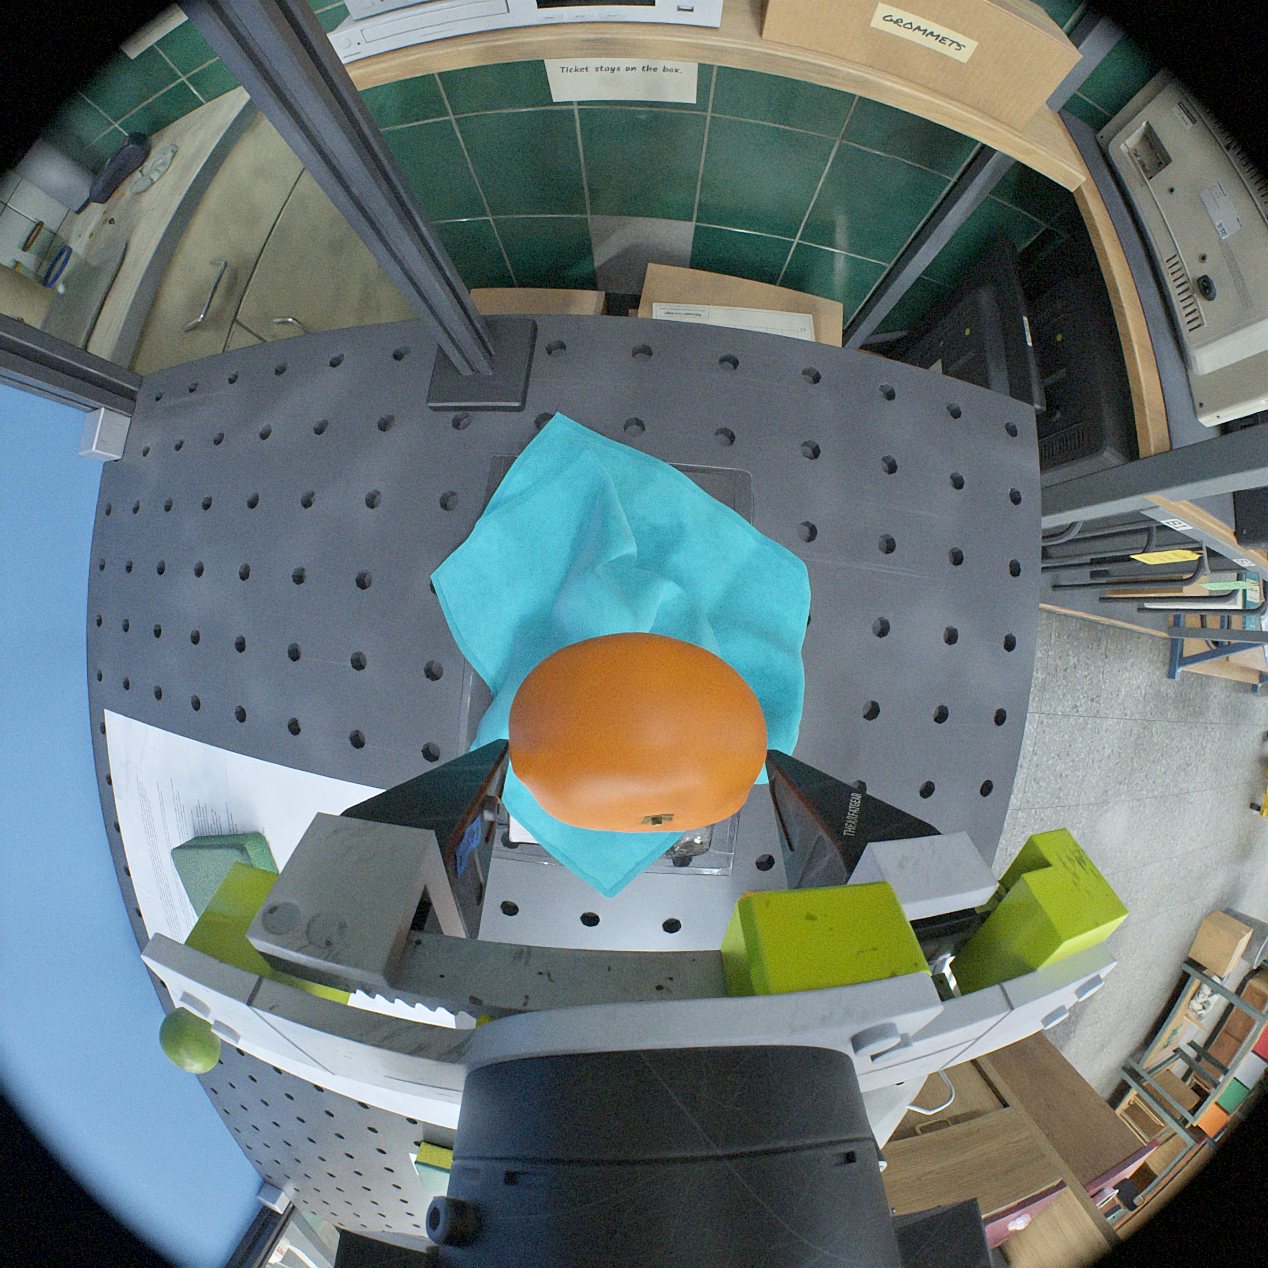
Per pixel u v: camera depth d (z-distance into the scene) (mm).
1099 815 1173
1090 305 423
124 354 320
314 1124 306
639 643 115
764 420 272
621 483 262
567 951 60
